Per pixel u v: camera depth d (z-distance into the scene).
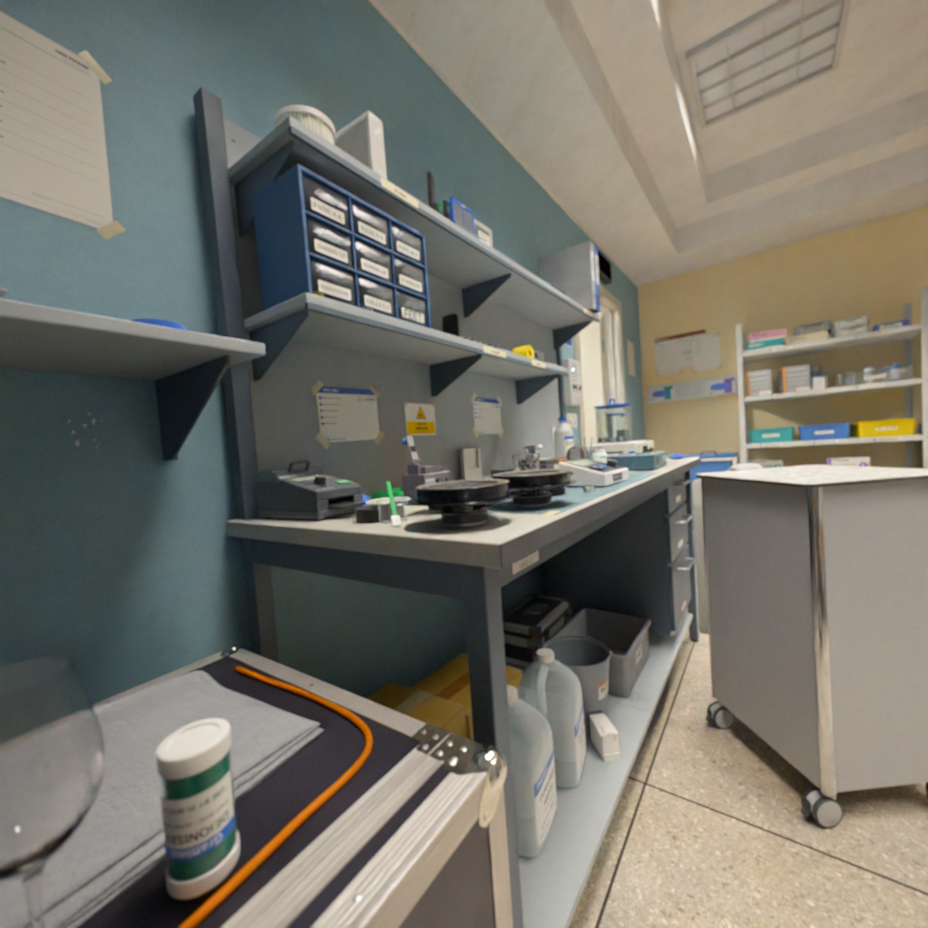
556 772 1.104
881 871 1.005
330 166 0.924
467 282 1.612
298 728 0.568
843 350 3.338
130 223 0.840
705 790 1.246
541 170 2.296
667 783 1.278
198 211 0.940
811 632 1.103
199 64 0.955
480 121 1.893
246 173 0.930
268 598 0.960
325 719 0.605
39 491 0.725
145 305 0.855
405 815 0.437
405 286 1.171
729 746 1.410
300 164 0.912
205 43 0.968
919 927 0.896
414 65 1.545
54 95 0.761
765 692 1.276
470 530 0.639
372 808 0.447
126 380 0.825
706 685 1.750
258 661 0.792
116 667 0.801
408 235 1.111
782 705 1.217
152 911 0.365
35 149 0.738
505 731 0.615
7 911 0.362
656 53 1.890
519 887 0.632
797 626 1.144
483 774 0.481
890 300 3.176
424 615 1.495
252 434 0.957
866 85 2.442
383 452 1.309
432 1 1.410
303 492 0.847
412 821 0.428
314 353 1.121
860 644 1.098
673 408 4.040
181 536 0.892
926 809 1.154
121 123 0.836
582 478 1.102
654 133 2.376
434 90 1.635
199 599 0.916
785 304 3.515
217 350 0.670
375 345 1.178
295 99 1.146
